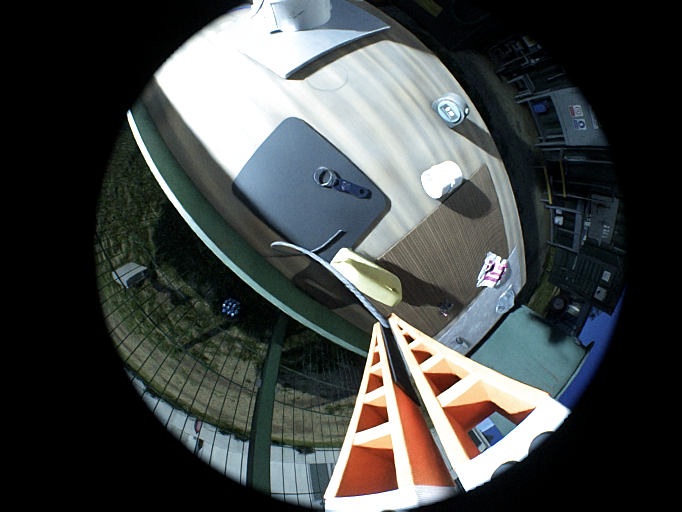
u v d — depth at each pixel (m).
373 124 0.255
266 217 0.256
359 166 0.273
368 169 0.278
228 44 0.107
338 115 0.237
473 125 0.295
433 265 0.365
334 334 0.269
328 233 0.290
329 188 0.269
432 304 0.404
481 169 0.329
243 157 0.219
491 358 0.660
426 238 0.340
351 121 0.246
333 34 0.157
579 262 1.707
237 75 0.155
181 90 0.114
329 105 0.228
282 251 0.260
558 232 2.217
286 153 0.234
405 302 0.376
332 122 0.239
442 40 0.763
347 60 0.199
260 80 0.176
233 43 0.105
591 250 1.317
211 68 0.123
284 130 0.221
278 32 0.126
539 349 0.455
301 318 0.240
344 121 0.243
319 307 0.308
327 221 0.284
